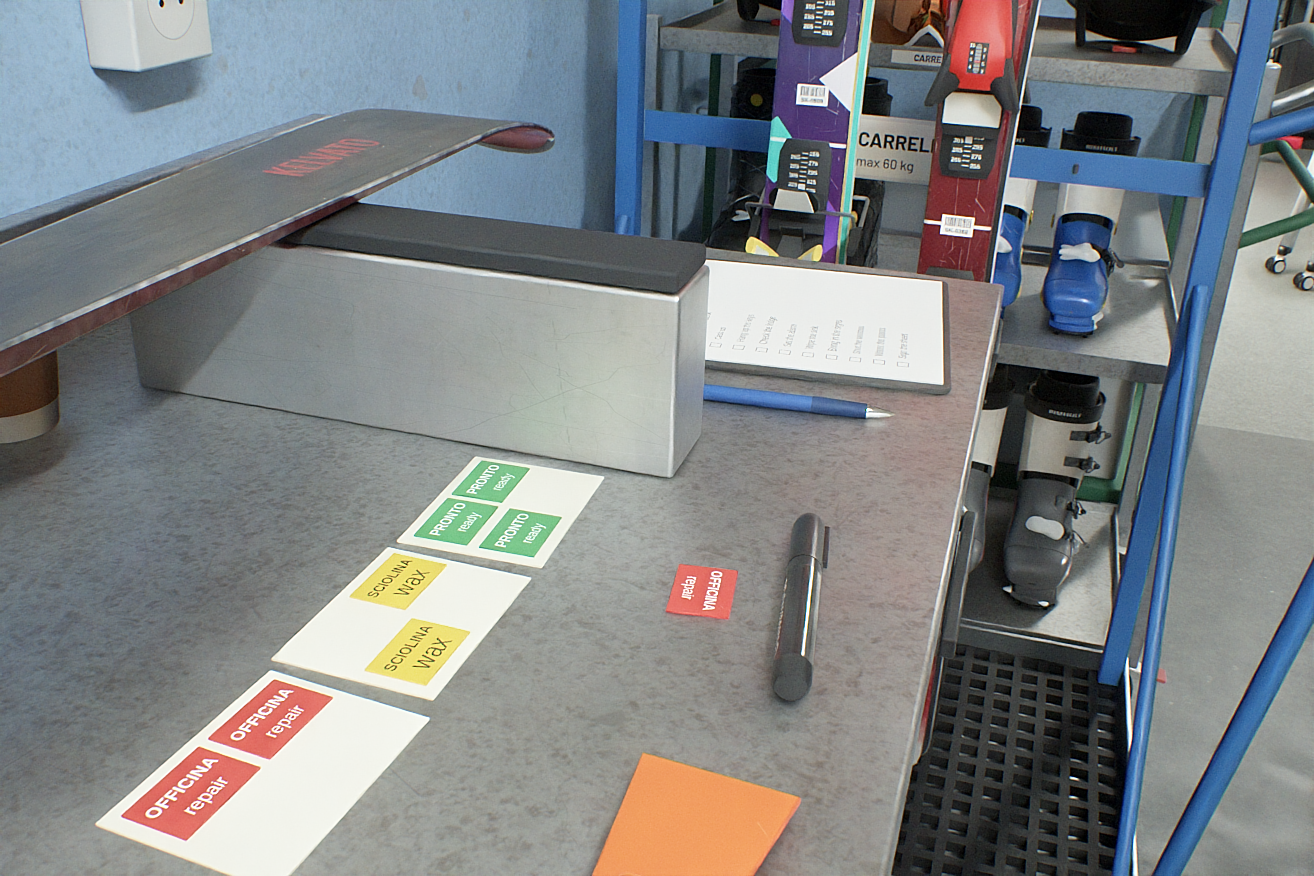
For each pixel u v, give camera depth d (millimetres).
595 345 647
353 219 686
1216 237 1467
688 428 683
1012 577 1952
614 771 456
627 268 627
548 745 468
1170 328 1829
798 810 441
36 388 677
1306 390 3175
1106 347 1748
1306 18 5653
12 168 798
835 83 1335
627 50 1591
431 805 437
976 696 1721
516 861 414
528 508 631
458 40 1369
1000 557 2094
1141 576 1668
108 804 431
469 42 1395
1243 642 2134
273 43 1045
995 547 2124
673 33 1666
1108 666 1737
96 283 550
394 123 861
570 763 459
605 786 449
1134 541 1651
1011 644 1808
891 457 700
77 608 539
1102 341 1770
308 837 419
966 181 1328
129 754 455
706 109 2413
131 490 636
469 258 651
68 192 849
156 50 849
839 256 1414
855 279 973
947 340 862
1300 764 1847
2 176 791
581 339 648
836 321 885
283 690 489
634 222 1685
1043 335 1784
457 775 451
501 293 651
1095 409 1907
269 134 1030
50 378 686
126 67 838
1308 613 1140
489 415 684
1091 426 1937
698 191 2453
